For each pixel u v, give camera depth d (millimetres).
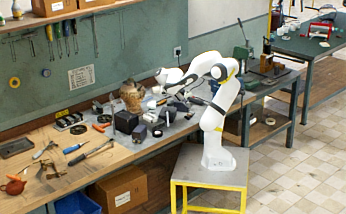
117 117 3005
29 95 2989
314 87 5284
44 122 3125
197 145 3147
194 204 3755
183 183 2802
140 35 3468
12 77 2839
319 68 5797
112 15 3232
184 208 3399
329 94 5106
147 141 2919
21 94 2947
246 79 3890
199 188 3575
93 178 2632
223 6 4038
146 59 3591
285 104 5349
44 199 2439
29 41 2864
